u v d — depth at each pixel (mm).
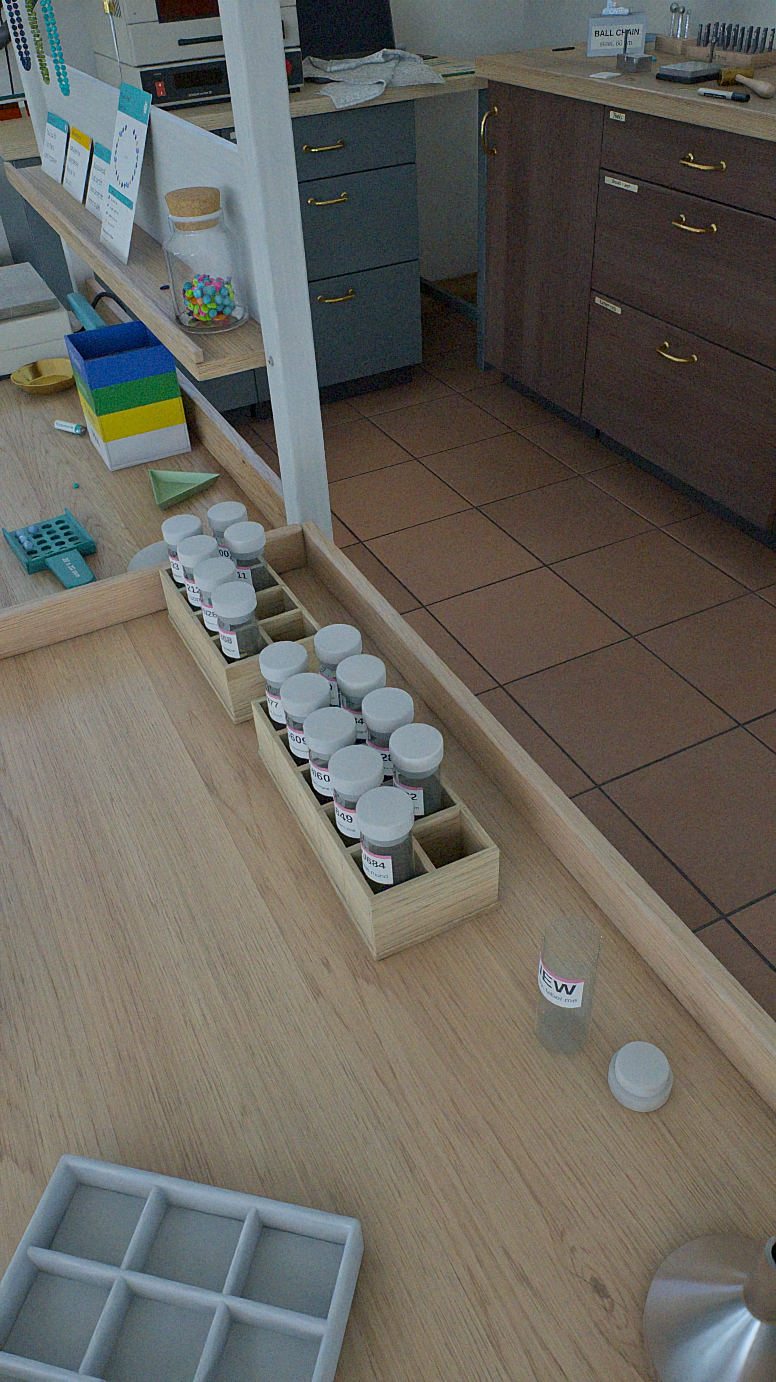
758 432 2168
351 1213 399
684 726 1884
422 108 3313
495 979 480
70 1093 446
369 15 2867
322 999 476
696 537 2402
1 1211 408
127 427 1050
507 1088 436
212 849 555
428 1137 421
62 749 627
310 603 738
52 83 1226
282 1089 442
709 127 2018
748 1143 412
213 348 771
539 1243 387
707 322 2199
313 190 2690
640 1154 411
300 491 810
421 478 2716
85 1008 480
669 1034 452
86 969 497
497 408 3040
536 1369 354
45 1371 343
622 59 2299
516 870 531
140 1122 434
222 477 1045
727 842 1658
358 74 2703
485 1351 359
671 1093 431
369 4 2858
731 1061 438
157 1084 447
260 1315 357
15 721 651
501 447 2834
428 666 616
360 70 2716
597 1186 402
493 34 3283
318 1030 464
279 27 617
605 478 2657
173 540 665
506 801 571
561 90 2345
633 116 2199
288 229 688
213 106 2535
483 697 1983
